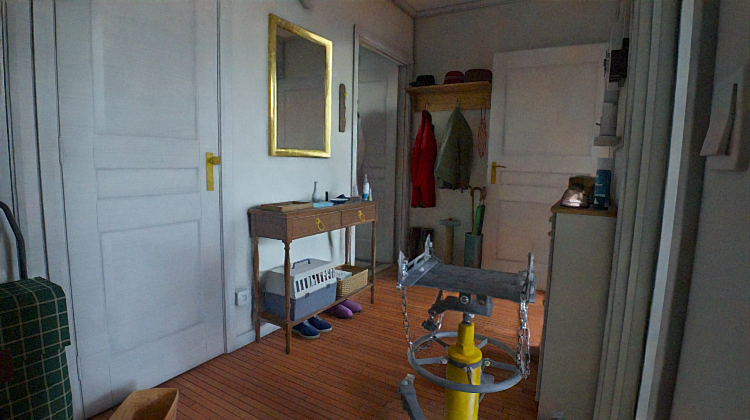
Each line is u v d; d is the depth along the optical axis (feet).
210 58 6.079
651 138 3.997
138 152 5.228
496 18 11.059
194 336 6.239
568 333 4.886
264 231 6.855
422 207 12.746
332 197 9.278
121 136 5.019
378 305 9.383
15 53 3.918
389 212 13.051
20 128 4.021
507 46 10.980
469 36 11.512
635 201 4.126
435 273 3.722
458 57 11.746
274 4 7.145
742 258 0.882
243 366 6.406
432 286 3.323
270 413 5.216
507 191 10.910
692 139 1.275
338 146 9.320
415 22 12.356
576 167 9.993
